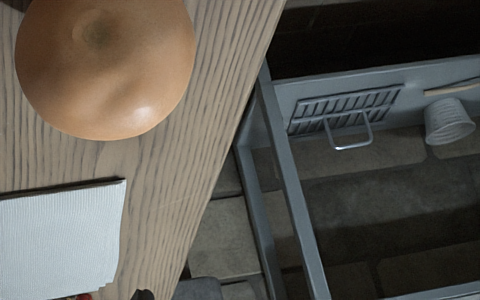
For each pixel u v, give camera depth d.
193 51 0.383
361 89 2.184
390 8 2.348
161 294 0.848
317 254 1.936
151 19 0.365
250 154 2.312
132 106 0.369
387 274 2.306
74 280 0.733
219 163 0.613
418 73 2.175
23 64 0.371
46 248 0.662
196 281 1.740
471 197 2.424
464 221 2.392
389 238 2.343
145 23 0.364
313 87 2.120
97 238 0.660
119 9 0.364
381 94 2.232
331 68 2.505
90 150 0.554
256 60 0.501
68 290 0.751
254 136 2.285
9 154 0.535
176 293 1.726
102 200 0.604
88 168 0.575
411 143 2.454
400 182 2.407
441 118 2.313
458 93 2.326
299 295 2.251
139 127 0.378
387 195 2.387
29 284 0.723
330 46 2.455
